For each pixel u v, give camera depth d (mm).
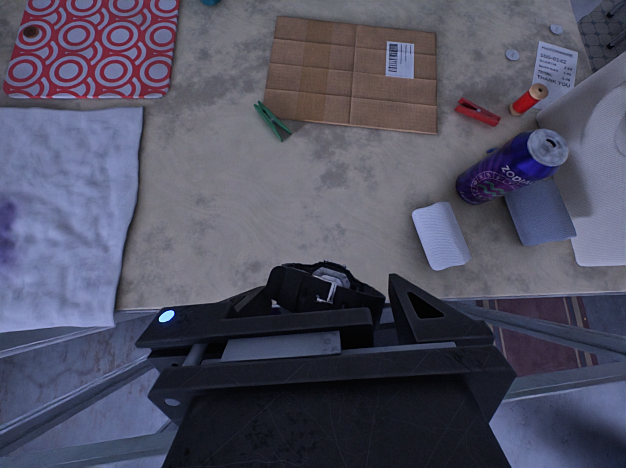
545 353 1163
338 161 363
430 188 358
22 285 310
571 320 1199
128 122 361
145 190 343
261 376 65
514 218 338
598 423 306
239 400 64
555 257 343
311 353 72
